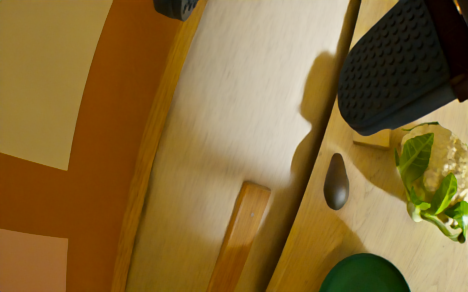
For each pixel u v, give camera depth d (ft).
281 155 1.550
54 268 0.529
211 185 1.099
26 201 0.423
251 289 1.923
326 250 1.522
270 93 1.237
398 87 0.188
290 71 1.323
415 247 1.098
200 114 0.915
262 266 1.932
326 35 1.556
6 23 0.271
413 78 0.167
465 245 0.859
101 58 0.512
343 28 1.777
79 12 0.419
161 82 0.691
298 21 1.229
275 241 1.968
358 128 0.255
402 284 1.043
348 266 1.331
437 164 0.768
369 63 0.242
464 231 0.642
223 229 1.292
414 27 0.171
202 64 0.842
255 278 1.904
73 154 0.522
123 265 0.769
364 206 1.392
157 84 0.679
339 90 0.299
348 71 0.286
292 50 1.272
